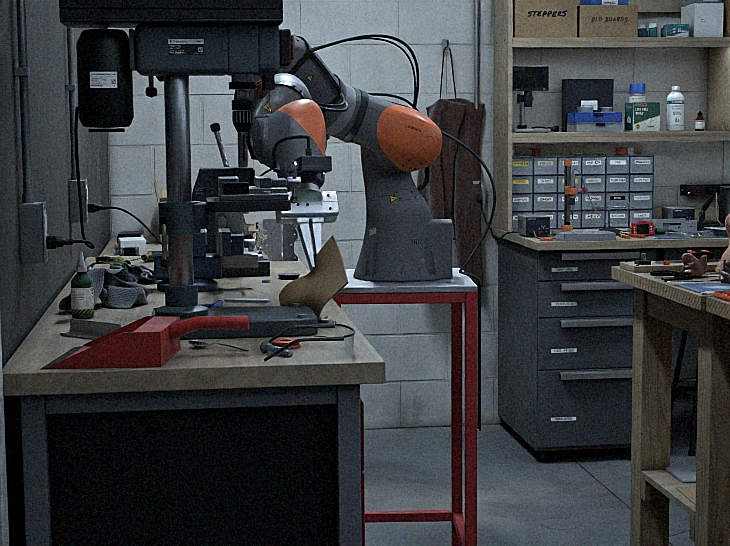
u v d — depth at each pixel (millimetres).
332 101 3309
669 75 5775
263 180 2589
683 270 3657
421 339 5761
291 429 2370
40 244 2587
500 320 5713
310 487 2386
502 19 5482
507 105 5431
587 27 5452
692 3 5566
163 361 2287
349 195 5654
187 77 2588
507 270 5565
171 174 2595
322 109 3204
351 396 2332
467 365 3385
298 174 2855
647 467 3899
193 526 2367
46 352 2426
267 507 2380
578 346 5119
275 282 3466
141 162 5529
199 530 2369
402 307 5735
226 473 2364
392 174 3532
